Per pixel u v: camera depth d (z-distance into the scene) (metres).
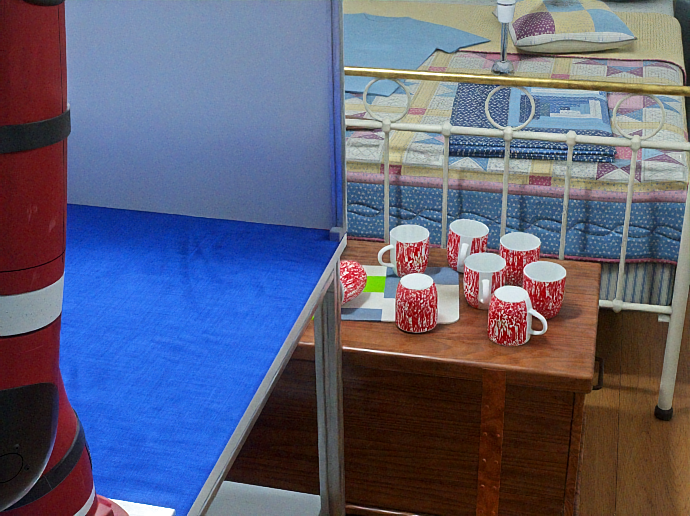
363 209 2.704
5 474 0.813
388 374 2.156
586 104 2.856
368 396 2.192
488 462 2.198
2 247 0.740
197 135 1.846
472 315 2.234
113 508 1.229
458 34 3.457
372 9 3.745
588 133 2.683
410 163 2.629
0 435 0.794
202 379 1.482
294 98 1.771
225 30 1.746
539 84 2.394
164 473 1.310
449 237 2.367
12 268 0.749
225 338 1.571
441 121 2.840
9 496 0.832
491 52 3.318
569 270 2.392
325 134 1.787
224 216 1.907
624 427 2.687
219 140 1.840
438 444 2.207
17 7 0.692
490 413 2.142
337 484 2.060
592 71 3.165
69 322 1.617
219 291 1.690
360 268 2.264
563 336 2.159
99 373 1.498
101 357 1.533
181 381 1.479
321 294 1.779
